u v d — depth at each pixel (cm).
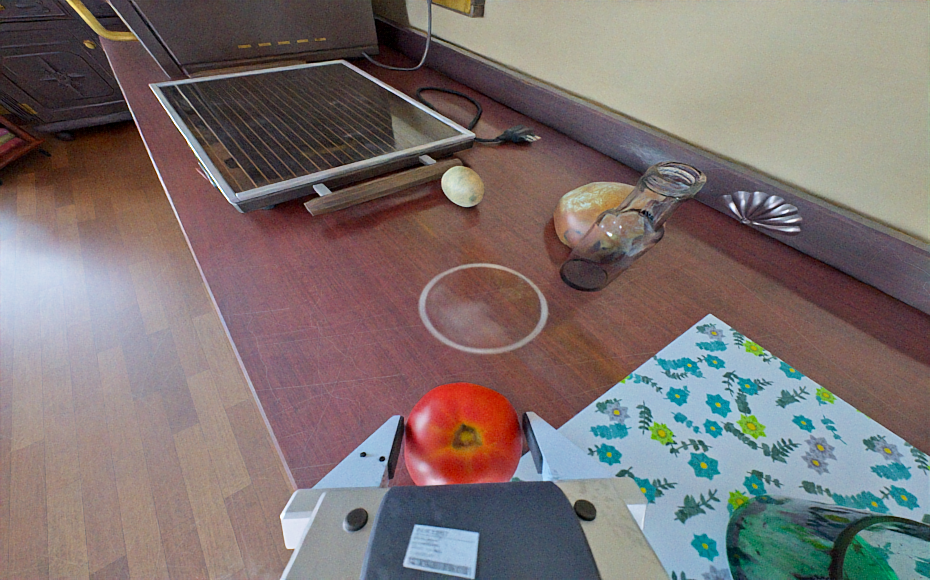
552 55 43.2
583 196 28.3
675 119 36.2
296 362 21.6
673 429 19.9
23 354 101.2
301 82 44.9
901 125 24.4
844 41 24.2
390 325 23.9
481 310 25.2
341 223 30.9
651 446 19.2
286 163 31.5
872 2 22.3
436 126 38.3
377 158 32.7
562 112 43.5
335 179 31.5
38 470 81.9
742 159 33.5
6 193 150.4
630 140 38.4
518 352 23.0
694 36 30.8
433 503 7.3
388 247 29.2
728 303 27.0
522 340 23.6
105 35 42.7
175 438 88.2
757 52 28.1
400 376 21.4
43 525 75.1
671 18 31.3
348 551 7.7
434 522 6.7
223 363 102.7
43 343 103.9
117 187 157.6
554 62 43.6
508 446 14.9
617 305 26.2
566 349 23.3
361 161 32.1
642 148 37.8
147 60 55.7
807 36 25.4
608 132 40.0
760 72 28.7
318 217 31.3
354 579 7.1
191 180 34.1
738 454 19.2
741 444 19.6
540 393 21.1
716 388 21.8
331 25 52.9
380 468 12.6
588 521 8.5
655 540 16.3
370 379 21.1
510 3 43.5
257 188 28.4
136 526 75.9
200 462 84.9
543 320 24.9
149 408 92.9
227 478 82.9
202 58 47.9
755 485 18.2
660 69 34.5
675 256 30.4
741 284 28.5
